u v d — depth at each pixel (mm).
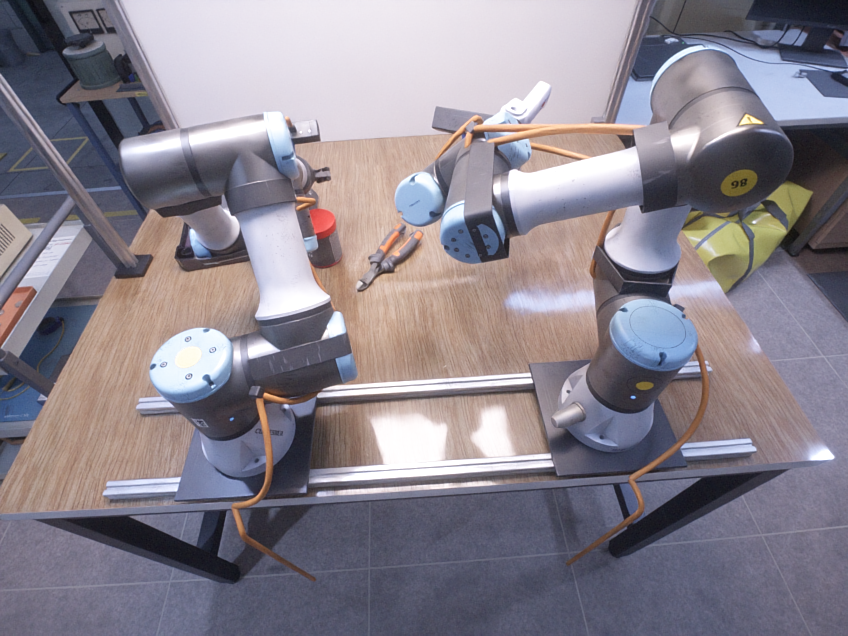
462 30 1001
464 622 1168
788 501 1327
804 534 1266
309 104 1116
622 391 507
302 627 1173
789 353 1669
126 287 865
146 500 596
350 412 672
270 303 478
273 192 456
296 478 583
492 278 842
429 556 1274
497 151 448
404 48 1025
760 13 1659
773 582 1194
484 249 404
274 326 475
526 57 1055
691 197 342
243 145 439
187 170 434
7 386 1150
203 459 604
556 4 969
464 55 1044
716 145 308
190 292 849
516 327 764
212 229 573
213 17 952
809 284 1891
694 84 359
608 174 355
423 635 1153
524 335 753
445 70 1069
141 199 440
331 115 1142
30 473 626
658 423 613
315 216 833
